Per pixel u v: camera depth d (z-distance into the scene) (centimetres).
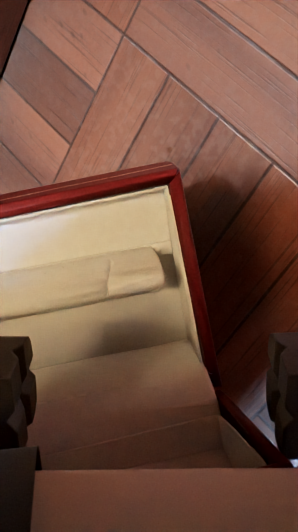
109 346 16.6
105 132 22.8
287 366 10.3
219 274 21.0
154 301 16.3
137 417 14.3
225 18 19.0
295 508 6.2
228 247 20.6
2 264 15.2
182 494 6.5
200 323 15.0
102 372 15.2
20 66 24.8
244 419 12.5
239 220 20.1
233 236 20.4
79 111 23.4
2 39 24.0
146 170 15.0
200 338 15.1
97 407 14.4
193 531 6.0
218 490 6.5
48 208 14.4
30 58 24.4
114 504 6.3
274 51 18.2
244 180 19.7
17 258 15.2
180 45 20.1
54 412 14.4
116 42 21.7
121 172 15.3
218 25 19.2
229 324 21.2
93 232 15.3
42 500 6.4
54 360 16.5
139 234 15.5
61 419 14.3
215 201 20.5
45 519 6.2
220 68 19.4
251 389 21.2
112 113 22.4
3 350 11.0
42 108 24.5
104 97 22.5
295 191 18.7
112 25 21.6
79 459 14.1
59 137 24.3
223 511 6.2
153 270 14.5
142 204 15.3
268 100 18.7
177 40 20.2
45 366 16.5
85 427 14.2
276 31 18.1
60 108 23.9
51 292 14.3
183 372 15.1
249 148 19.4
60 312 16.0
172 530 6.0
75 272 14.6
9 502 6.1
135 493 6.5
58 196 14.3
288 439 10.6
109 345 16.6
